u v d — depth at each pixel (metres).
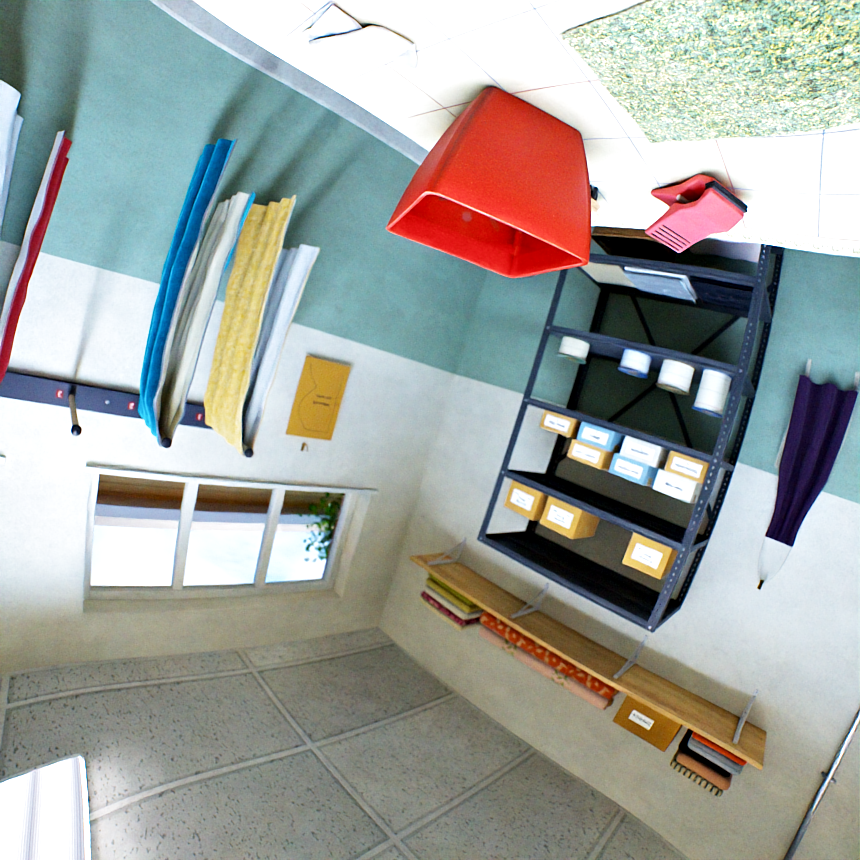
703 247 1.862
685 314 2.113
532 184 0.445
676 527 2.003
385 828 1.518
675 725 1.599
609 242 2.205
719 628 1.796
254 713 1.968
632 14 0.275
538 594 2.384
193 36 1.413
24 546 1.506
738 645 1.719
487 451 2.815
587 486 2.364
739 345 1.918
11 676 1.534
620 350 1.946
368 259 2.374
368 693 2.447
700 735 1.513
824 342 1.641
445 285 2.794
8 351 1.097
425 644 2.920
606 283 2.244
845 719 1.387
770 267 1.827
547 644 2.056
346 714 2.205
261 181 1.852
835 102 0.284
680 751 1.578
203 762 1.547
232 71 1.566
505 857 1.496
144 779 1.364
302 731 1.963
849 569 1.468
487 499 2.768
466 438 2.933
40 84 1.170
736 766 1.396
